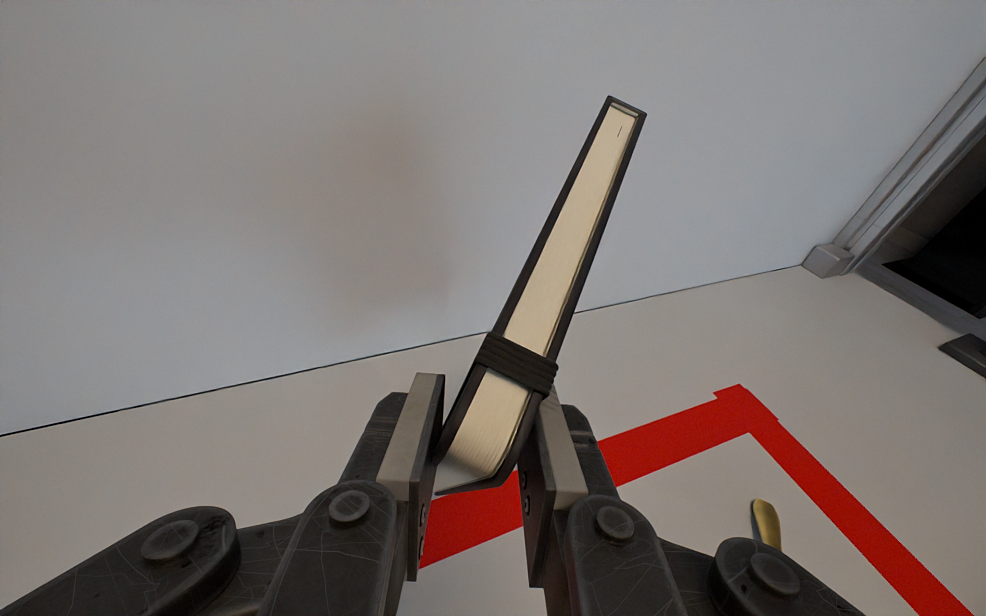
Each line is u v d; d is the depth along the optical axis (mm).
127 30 170
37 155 186
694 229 423
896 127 437
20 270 214
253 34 186
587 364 388
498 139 268
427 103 235
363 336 345
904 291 2112
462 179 278
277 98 206
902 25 337
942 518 305
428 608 229
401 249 299
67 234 211
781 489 309
